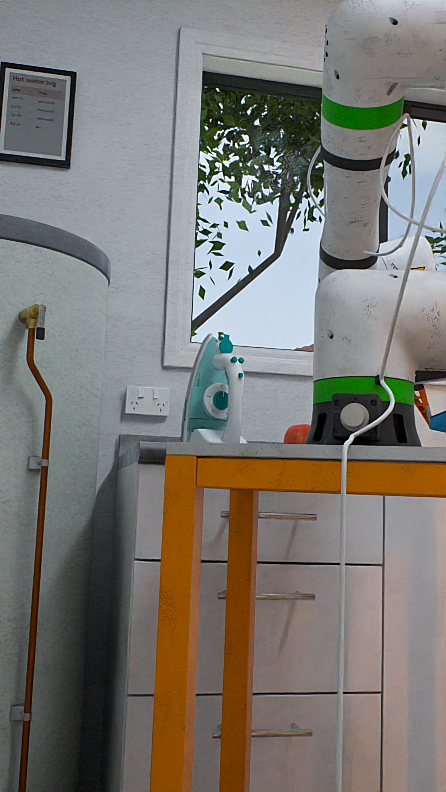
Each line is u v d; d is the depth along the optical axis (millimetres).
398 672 1330
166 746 847
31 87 2015
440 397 2148
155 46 2116
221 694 1276
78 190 2022
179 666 856
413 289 966
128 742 1229
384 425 941
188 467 886
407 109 1109
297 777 1274
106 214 2029
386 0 1031
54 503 1418
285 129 9899
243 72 2214
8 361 1376
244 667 1140
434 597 1360
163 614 869
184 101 2093
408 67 1045
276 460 861
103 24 2095
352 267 1300
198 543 894
